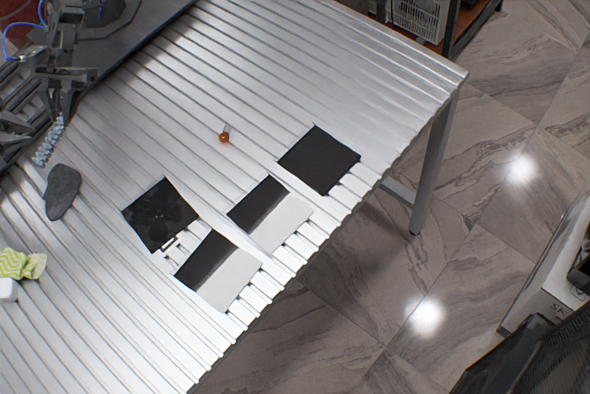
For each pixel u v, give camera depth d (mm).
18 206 1093
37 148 1183
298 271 970
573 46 2340
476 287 1818
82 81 852
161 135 1144
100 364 905
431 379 1679
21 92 1214
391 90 1161
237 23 1296
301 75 1189
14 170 1144
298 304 1856
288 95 1163
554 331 897
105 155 1140
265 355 1776
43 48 786
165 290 968
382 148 1074
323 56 1212
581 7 2483
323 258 1931
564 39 2366
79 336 935
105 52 1234
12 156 1145
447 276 1850
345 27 1268
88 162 1144
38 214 1091
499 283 1815
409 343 1748
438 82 1146
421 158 2097
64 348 924
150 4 1306
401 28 2292
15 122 871
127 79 1240
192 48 1267
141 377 900
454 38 2240
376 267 1895
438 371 1689
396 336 1765
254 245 1010
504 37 2391
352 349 1759
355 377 1710
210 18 1316
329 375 1722
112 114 1190
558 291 1272
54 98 908
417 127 1092
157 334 927
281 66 1218
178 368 893
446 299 1809
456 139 2126
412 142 1092
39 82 1240
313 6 1302
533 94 2208
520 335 1076
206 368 901
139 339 924
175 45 1297
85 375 896
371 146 1079
